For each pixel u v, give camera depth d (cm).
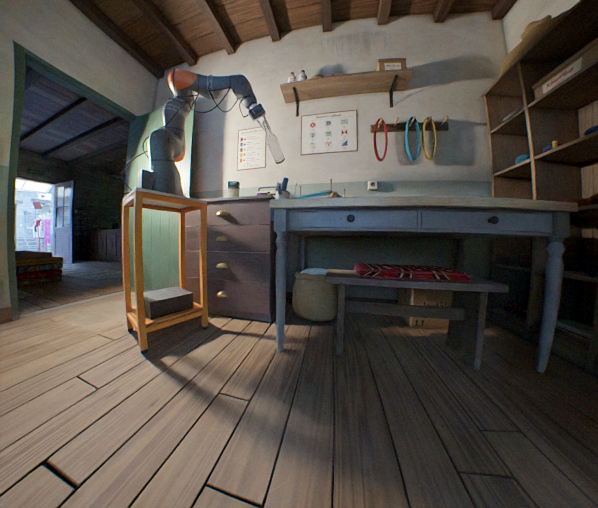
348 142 142.1
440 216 69.0
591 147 61.9
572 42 67.9
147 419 46.6
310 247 152.9
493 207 61.9
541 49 71.5
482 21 110.4
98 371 62.6
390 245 138.5
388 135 135.2
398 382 65.3
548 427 39.2
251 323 117.4
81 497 26.9
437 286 71.1
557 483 29.0
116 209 514.1
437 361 76.5
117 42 133.0
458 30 115.8
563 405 44.8
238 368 73.4
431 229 70.1
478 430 42.5
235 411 52.8
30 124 228.3
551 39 67.3
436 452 38.6
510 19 101.6
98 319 108.0
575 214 70.2
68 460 32.1
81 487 28.2
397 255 137.6
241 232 119.1
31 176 310.8
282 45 151.4
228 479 34.2
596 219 70.6
